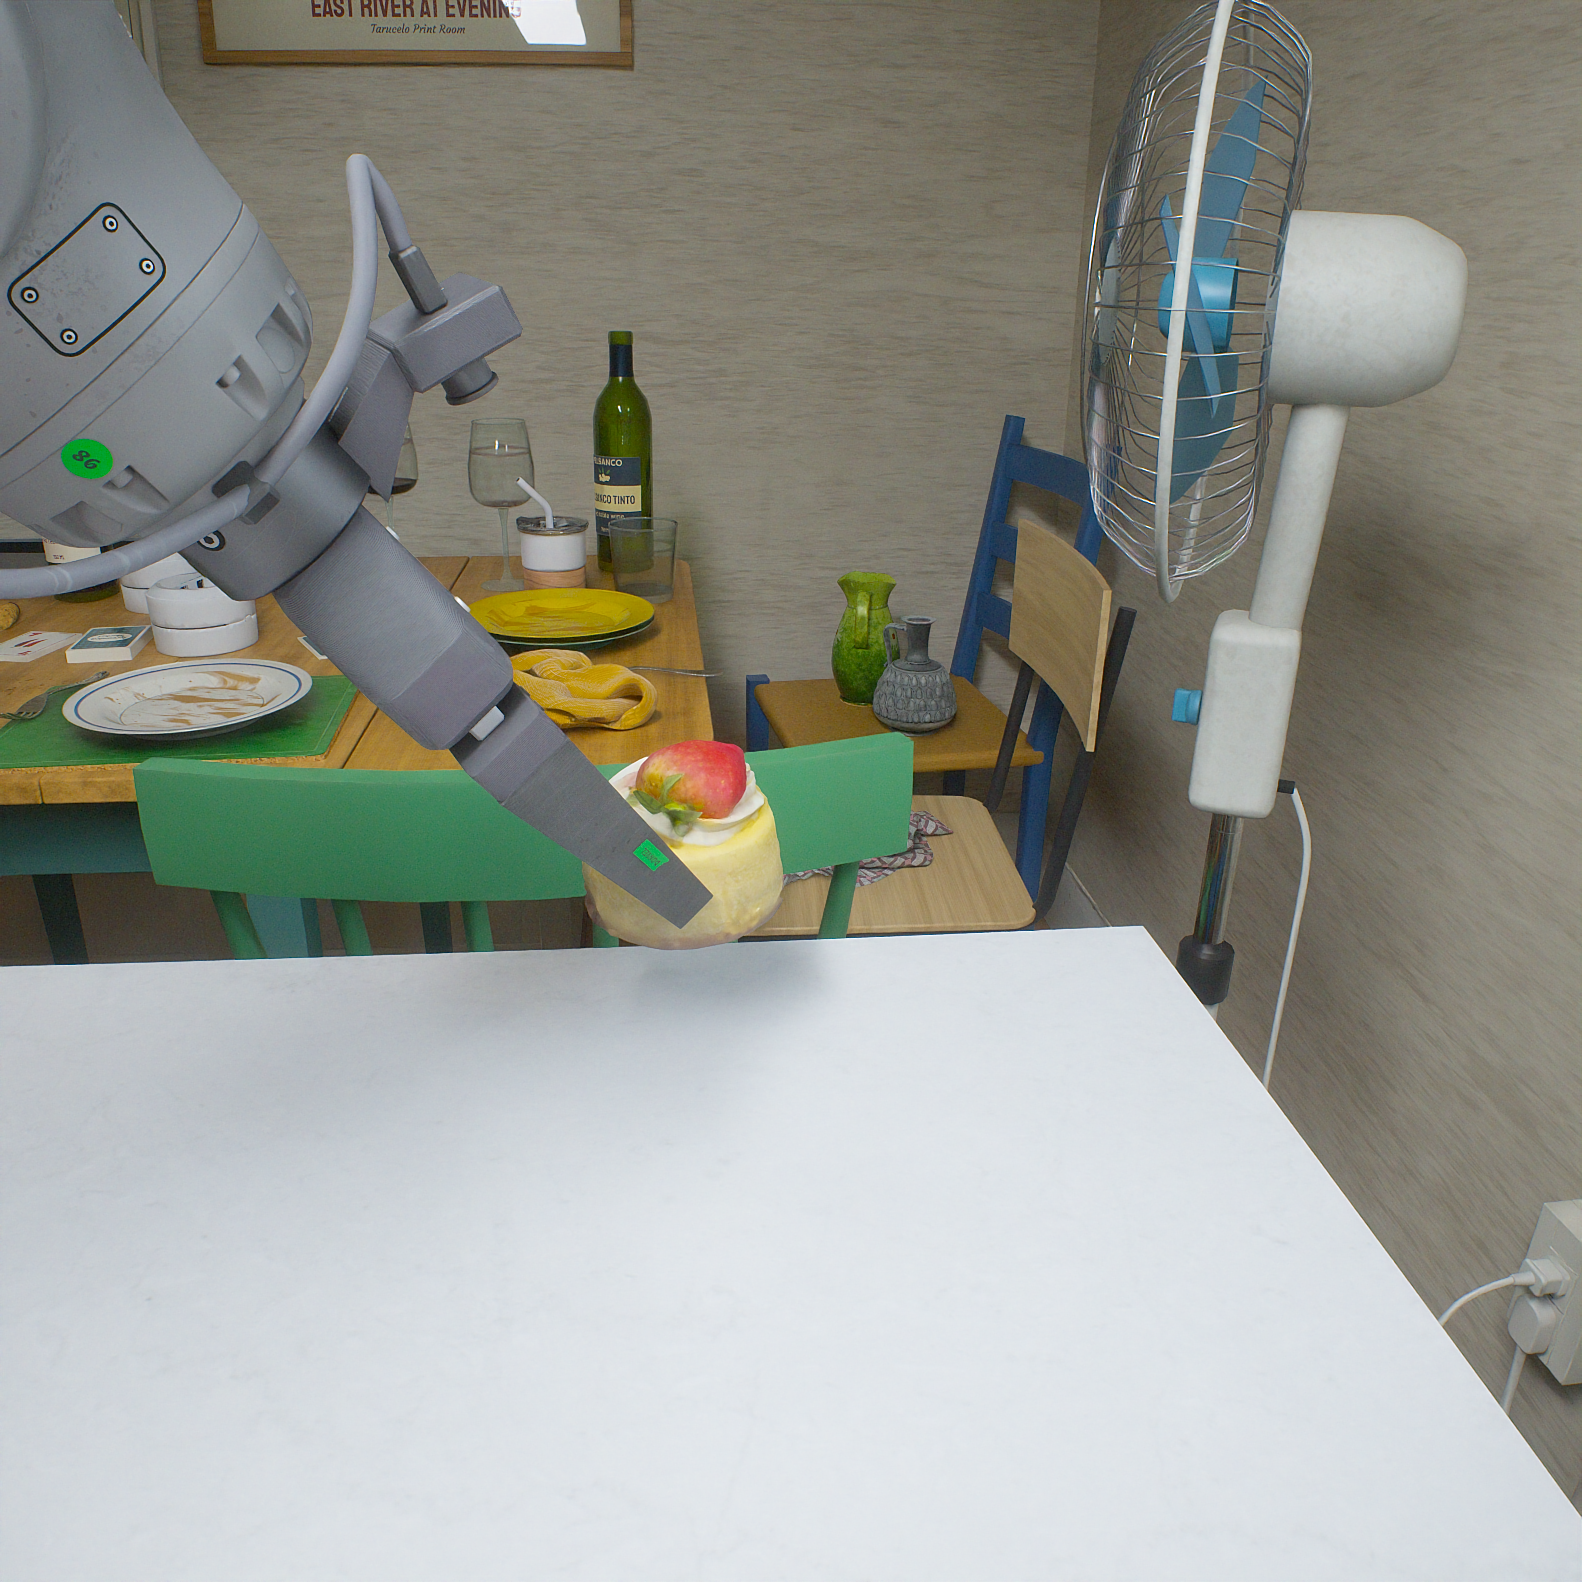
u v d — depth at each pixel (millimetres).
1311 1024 1387
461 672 338
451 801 666
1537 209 979
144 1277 372
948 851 1550
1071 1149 437
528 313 2022
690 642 1334
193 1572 285
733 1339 356
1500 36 1008
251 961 547
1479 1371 1087
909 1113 455
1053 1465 318
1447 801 1132
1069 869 2202
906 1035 502
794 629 2267
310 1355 347
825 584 2241
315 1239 390
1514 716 1036
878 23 1909
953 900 1429
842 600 2255
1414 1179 1190
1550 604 988
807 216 2007
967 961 557
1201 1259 387
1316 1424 329
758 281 2038
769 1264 384
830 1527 301
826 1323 363
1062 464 1923
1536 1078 1015
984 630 2303
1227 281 778
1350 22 1233
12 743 1011
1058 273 2078
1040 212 2038
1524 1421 1025
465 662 338
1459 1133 1119
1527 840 1023
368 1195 409
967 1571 290
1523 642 1022
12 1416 323
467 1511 303
